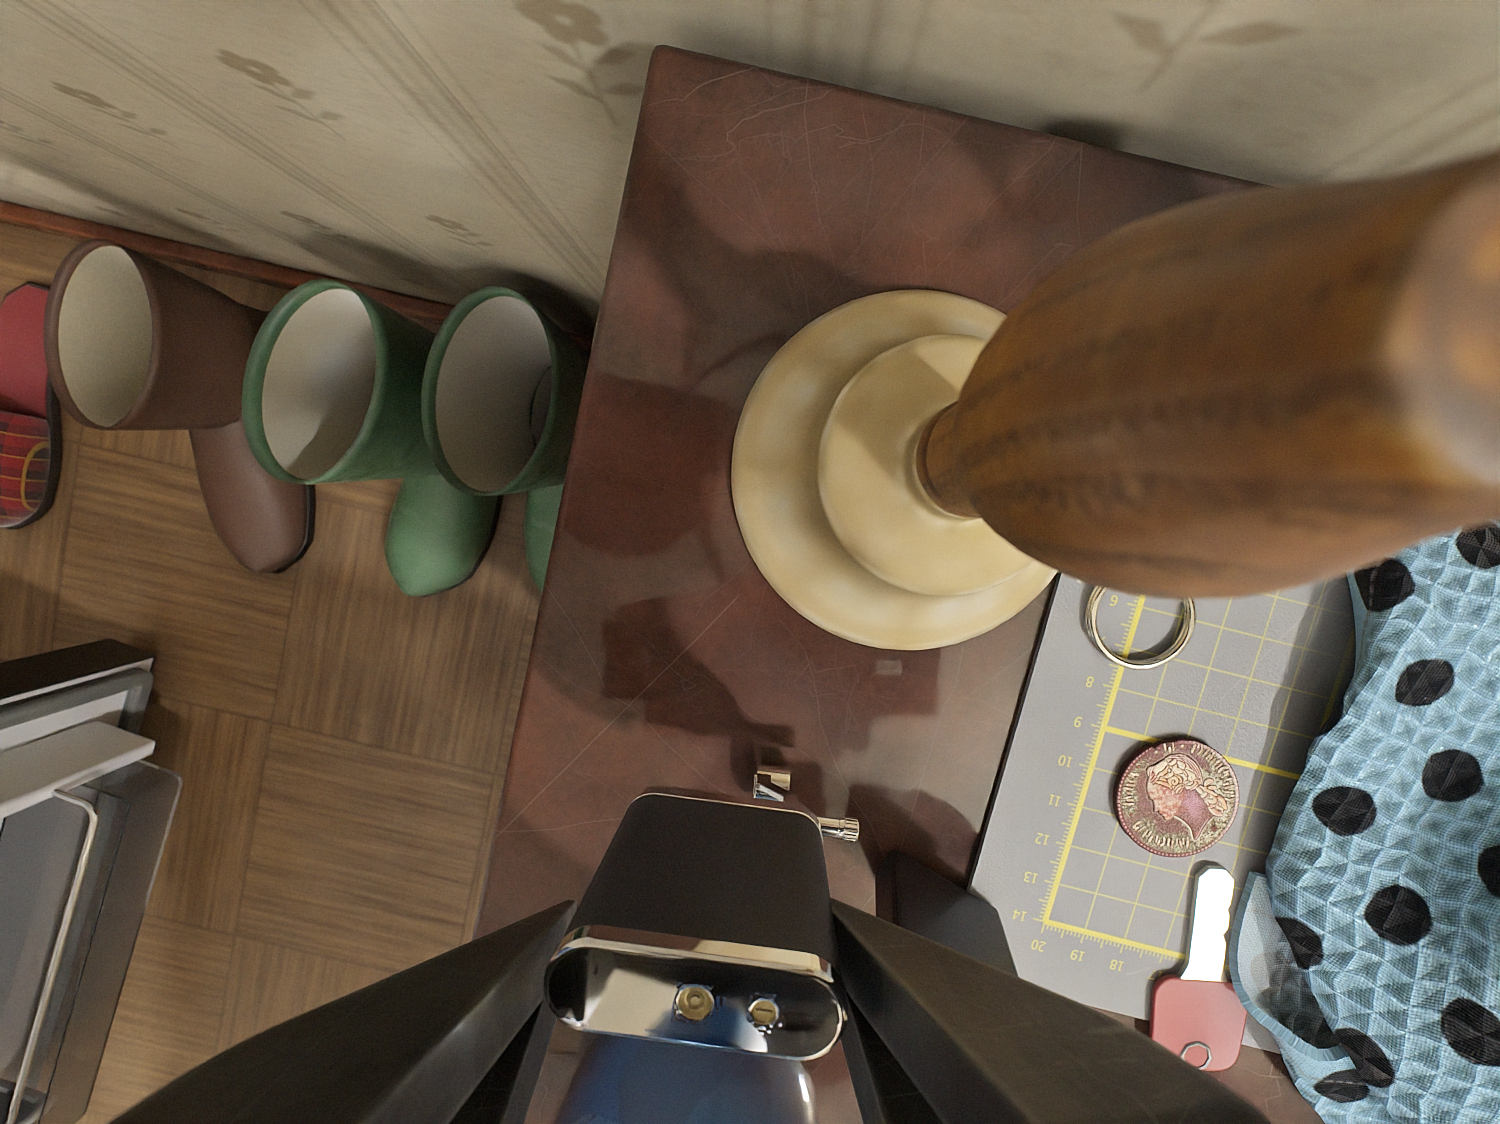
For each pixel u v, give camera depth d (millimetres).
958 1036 79
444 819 864
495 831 197
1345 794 176
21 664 718
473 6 197
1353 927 172
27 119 419
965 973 96
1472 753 172
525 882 198
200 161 423
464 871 870
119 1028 897
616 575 190
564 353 549
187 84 305
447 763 858
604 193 319
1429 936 166
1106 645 186
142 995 892
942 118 178
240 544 797
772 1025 102
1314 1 132
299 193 443
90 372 643
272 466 533
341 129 316
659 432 186
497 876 198
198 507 837
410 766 859
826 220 181
